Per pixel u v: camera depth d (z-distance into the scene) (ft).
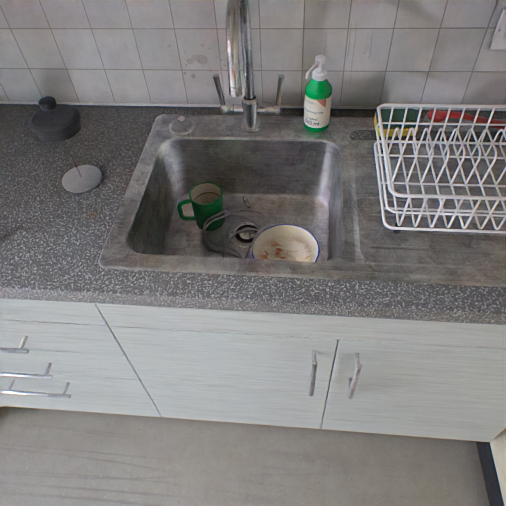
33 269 2.784
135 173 3.320
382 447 4.822
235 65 2.571
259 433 4.966
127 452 4.893
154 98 3.867
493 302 2.500
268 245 3.457
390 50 3.374
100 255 2.822
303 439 4.906
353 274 2.646
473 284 2.575
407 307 2.501
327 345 3.140
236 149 3.629
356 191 3.140
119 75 3.728
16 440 5.025
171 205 3.793
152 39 3.468
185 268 2.725
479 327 2.791
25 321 3.257
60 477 4.758
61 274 2.750
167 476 4.721
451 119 3.597
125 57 3.601
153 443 4.942
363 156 3.384
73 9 3.345
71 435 5.035
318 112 3.406
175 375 3.771
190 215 3.820
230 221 3.756
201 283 2.664
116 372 3.829
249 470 4.727
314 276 2.652
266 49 3.450
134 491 4.643
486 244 2.787
